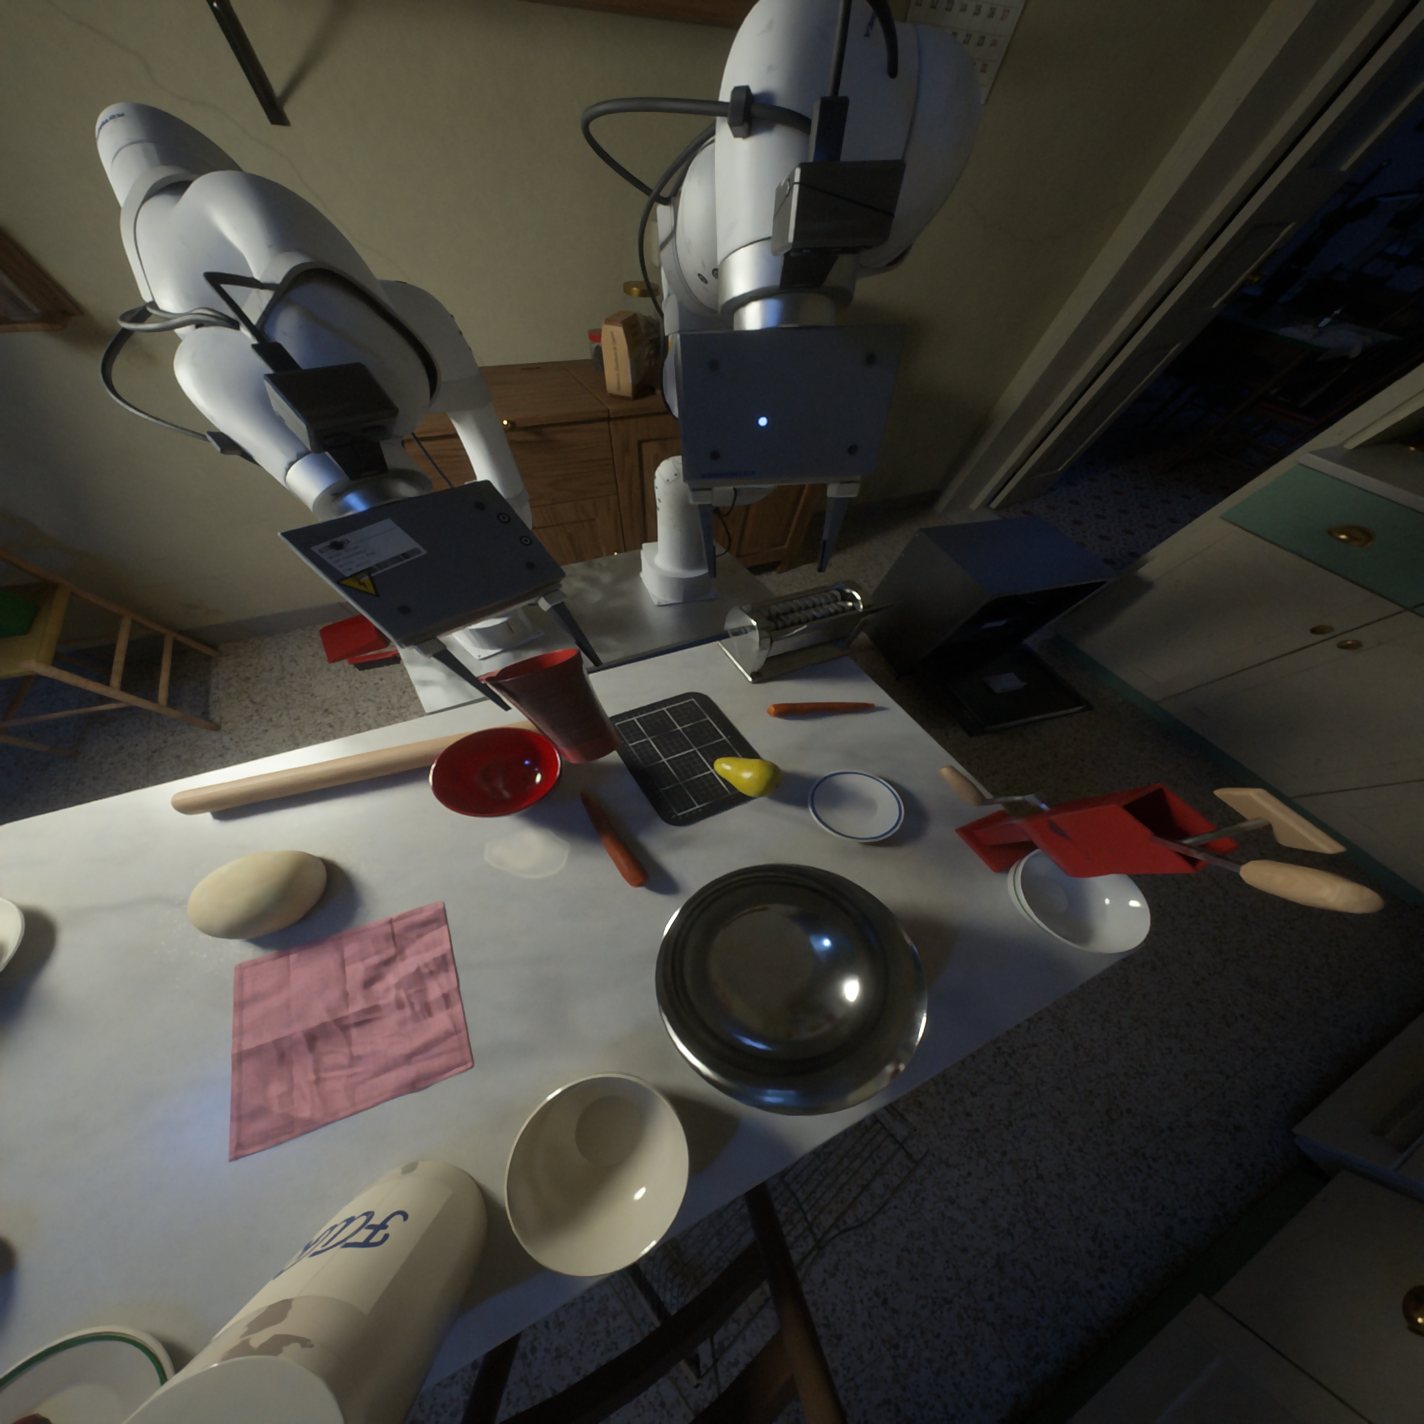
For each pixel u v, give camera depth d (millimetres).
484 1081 403
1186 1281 857
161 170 227
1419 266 2889
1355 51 1081
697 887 509
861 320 1374
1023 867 486
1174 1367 717
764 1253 449
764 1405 342
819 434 274
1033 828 440
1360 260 2143
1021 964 484
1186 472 2829
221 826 515
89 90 652
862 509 2242
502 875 504
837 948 459
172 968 436
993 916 511
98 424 974
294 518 1301
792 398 260
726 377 251
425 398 246
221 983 432
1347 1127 929
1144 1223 905
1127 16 976
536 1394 746
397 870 500
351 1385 219
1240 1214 922
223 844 504
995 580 1251
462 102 773
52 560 1176
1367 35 1060
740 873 430
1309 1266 770
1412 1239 753
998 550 1334
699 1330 420
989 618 1728
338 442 205
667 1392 755
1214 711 1450
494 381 1081
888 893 518
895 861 540
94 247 772
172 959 440
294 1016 420
